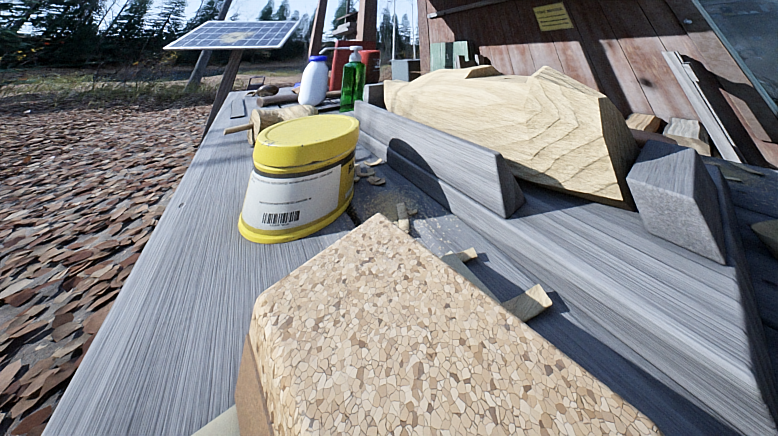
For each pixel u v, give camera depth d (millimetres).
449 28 2568
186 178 199
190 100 4560
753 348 70
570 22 1582
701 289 86
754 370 64
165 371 76
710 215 110
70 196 1299
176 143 1925
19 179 1601
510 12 1988
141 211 1066
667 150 157
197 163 227
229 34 2095
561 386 55
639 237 111
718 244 98
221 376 74
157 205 1063
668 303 81
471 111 197
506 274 107
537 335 65
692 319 76
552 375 57
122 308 95
